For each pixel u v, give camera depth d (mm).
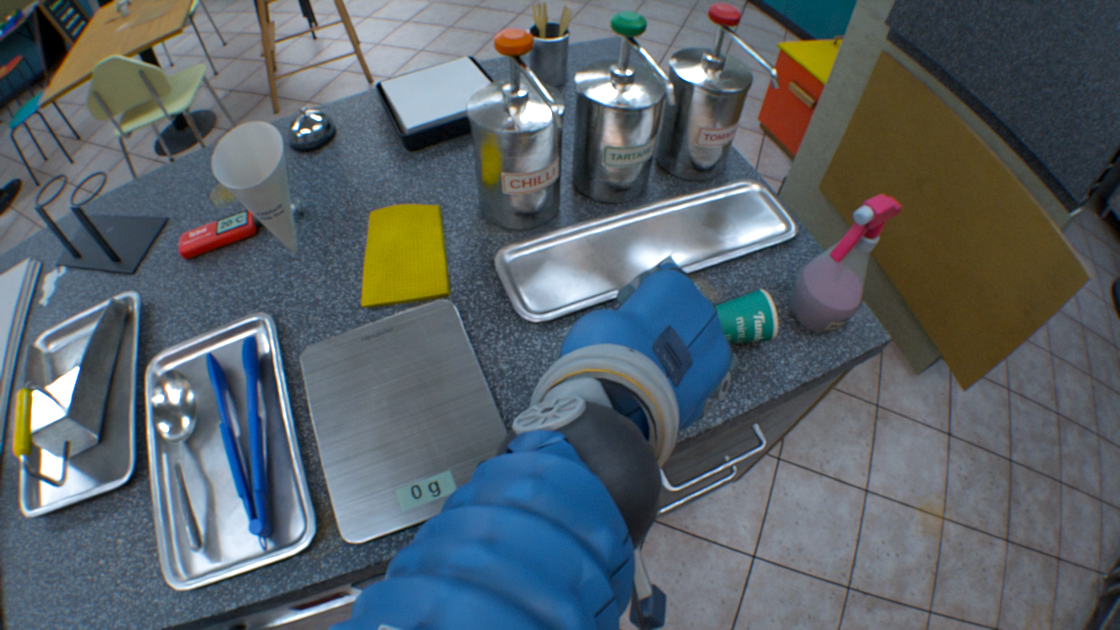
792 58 1886
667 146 762
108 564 471
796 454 1485
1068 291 924
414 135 782
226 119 2309
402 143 809
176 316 649
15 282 664
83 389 519
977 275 1210
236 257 702
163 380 564
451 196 761
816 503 1408
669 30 2750
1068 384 1614
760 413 634
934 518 1371
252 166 573
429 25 2739
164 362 600
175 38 2942
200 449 552
